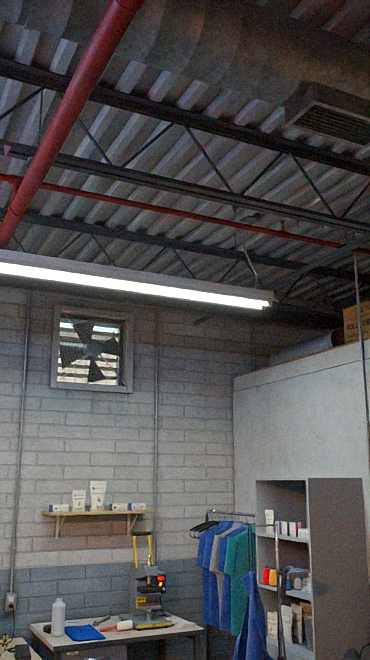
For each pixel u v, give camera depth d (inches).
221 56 82.17
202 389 209.39
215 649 191.75
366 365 155.48
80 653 151.24
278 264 194.59
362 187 147.59
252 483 197.10
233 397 213.67
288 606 161.84
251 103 114.79
